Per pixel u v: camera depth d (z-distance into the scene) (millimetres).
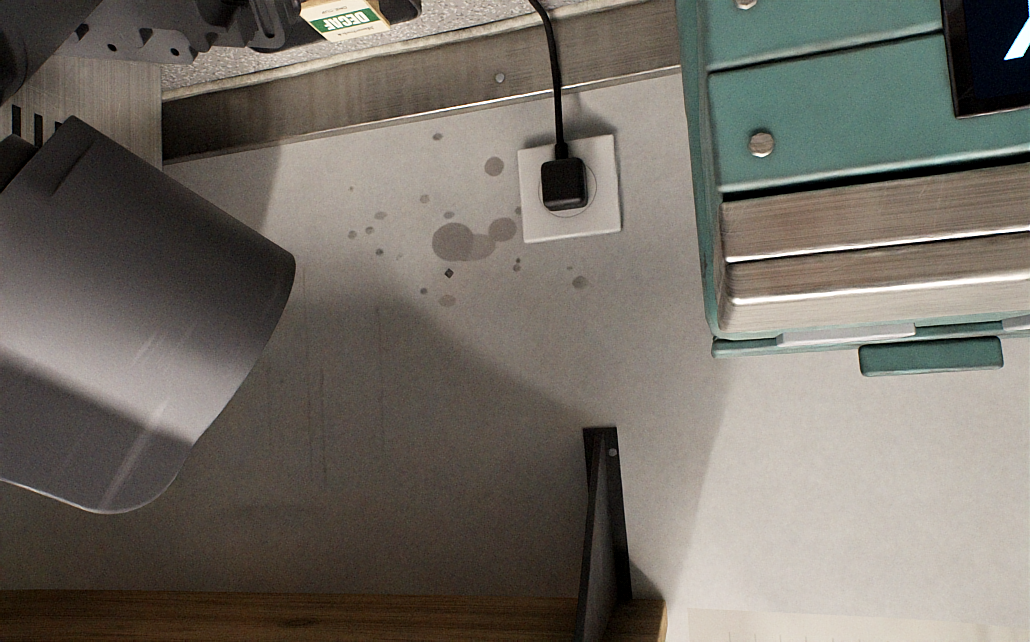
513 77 607
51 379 130
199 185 708
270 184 685
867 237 158
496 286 612
